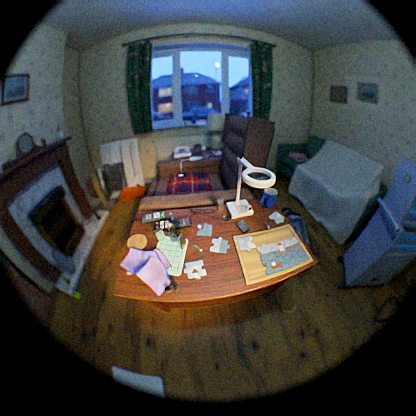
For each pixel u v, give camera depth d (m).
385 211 0.361
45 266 0.345
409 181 0.205
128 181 1.963
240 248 0.500
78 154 1.464
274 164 2.444
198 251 0.498
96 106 1.462
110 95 1.456
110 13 0.500
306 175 1.540
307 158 2.007
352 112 1.192
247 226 0.599
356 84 0.948
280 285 0.537
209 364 0.234
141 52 1.240
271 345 0.318
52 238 0.592
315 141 1.867
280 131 2.165
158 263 0.410
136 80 1.341
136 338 0.329
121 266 0.384
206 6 0.819
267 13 0.843
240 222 0.624
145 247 0.492
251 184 0.440
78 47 0.774
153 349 0.287
